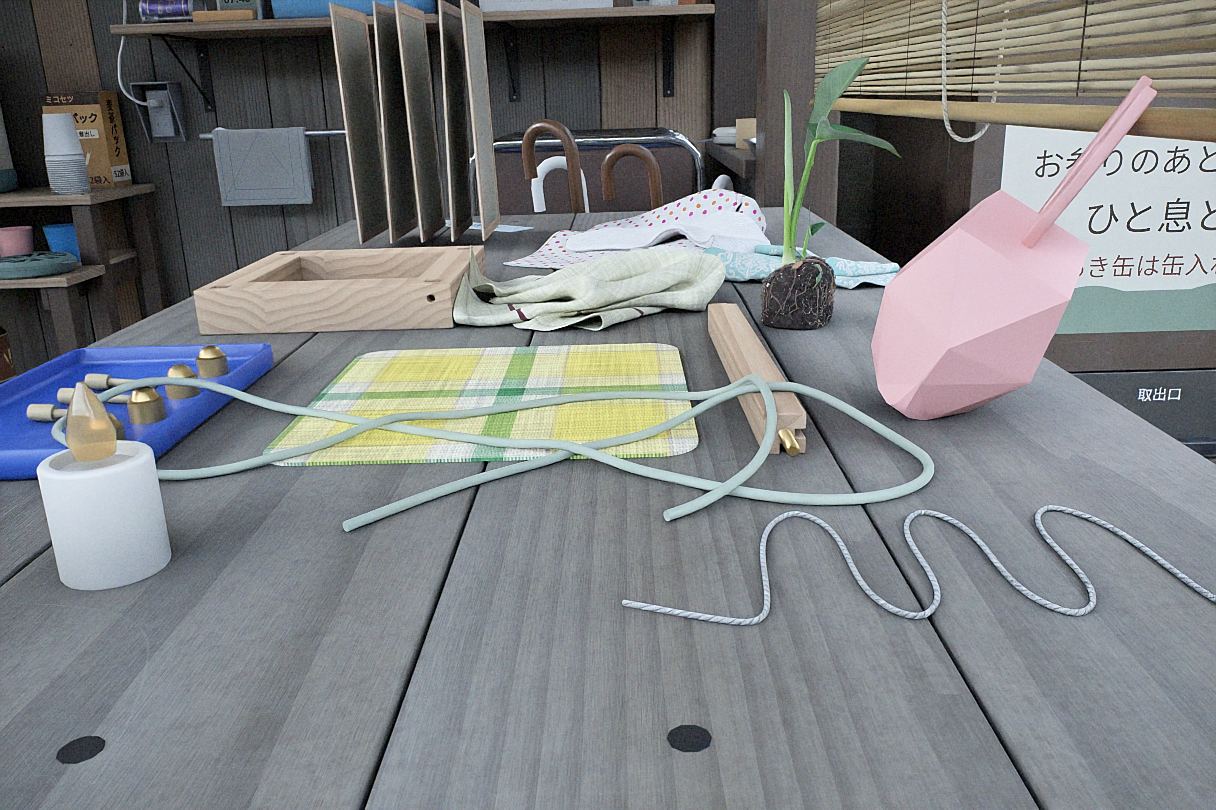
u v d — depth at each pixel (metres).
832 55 1.164
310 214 2.287
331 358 0.665
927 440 0.476
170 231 2.303
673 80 2.186
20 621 0.335
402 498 0.427
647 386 0.572
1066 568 0.347
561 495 0.425
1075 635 0.305
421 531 0.394
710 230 1.010
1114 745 0.255
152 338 0.739
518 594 0.342
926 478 0.420
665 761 0.254
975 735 0.260
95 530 0.348
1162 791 0.238
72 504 0.344
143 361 0.646
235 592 0.350
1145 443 0.463
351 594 0.346
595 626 0.320
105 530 0.349
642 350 0.652
